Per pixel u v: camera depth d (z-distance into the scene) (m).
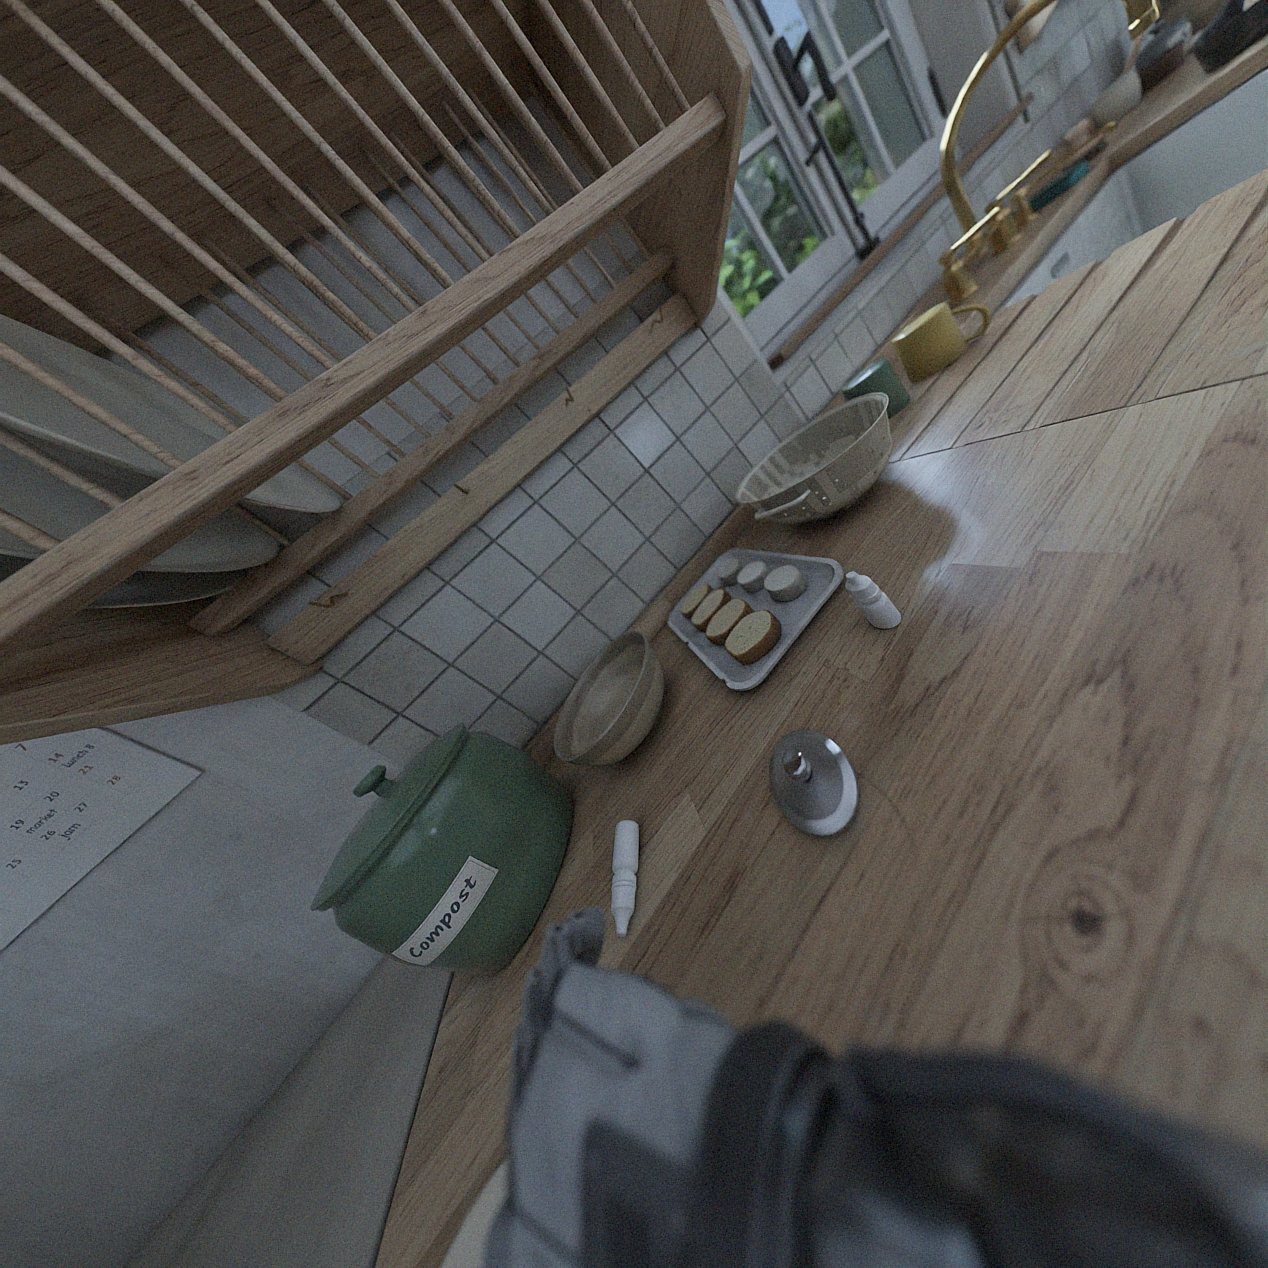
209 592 0.321
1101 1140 0.052
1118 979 0.114
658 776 0.325
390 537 0.450
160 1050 0.419
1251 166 0.626
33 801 0.369
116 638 0.307
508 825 0.311
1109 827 0.134
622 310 0.503
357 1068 0.360
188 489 0.229
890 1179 0.061
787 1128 0.074
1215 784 0.126
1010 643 0.198
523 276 0.291
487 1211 0.173
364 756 0.465
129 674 0.293
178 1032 0.423
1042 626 0.194
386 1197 0.245
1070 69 0.906
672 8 0.321
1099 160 0.723
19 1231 0.387
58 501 0.276
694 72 0.342
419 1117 0.260
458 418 0.424
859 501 0.420
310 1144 0.333
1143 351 0.285
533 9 0.405
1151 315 0.308
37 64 0.238
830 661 0.276
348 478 0.441
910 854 0.166
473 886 0.279
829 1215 0.058
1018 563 0.228
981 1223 0.056
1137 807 0.133
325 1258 0.246
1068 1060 0.111
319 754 0.449
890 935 0.153
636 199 0.331
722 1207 0.069
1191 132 0.639
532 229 0.290
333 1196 0.276
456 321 0.274
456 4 0.361
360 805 0.468
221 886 0.426
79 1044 0.396
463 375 0.478
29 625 0.214
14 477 0.270
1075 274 0.453
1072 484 0.243
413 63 0.369
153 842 0.404
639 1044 0.100
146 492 0.223
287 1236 0.280
